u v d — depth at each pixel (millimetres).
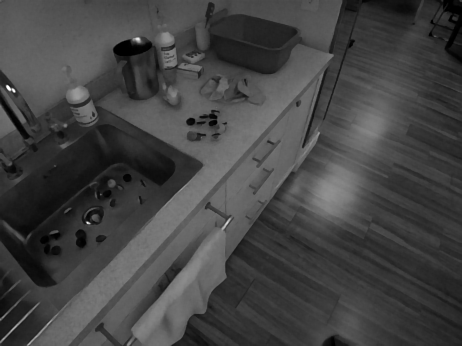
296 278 1489
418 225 1673
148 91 1011
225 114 971
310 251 1587
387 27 3620
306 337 1299
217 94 1016
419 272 1481
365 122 2304
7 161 683
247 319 1361
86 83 974
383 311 1359
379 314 1351
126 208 951
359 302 1395
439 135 2206
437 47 3292
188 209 724
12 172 779
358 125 2279
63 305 568
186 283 705
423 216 1714
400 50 3177
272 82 1096
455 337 1239
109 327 687
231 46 1115
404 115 2369
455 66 2989
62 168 896
